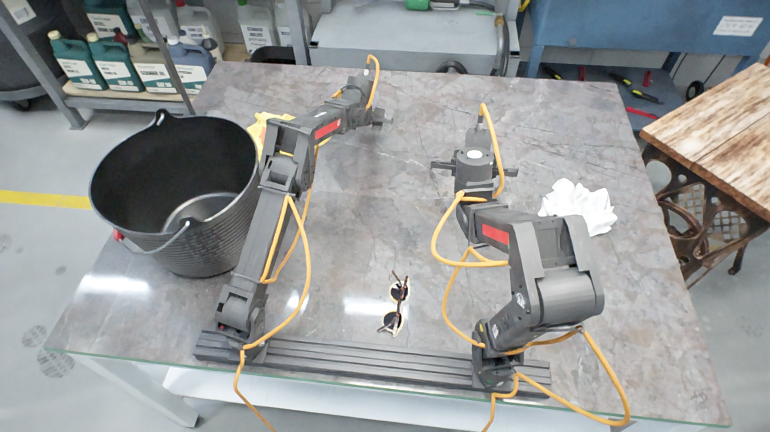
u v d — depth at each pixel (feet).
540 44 5.811
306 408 4.179
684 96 8.283
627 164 3.887
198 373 4.396
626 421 1.873
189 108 4.212
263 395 4.257
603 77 7.609
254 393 4.270
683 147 3.930
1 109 8.302
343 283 3.182
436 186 3.753
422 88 4.607
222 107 4.454
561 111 4.349
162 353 2.875
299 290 3.151
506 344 2.101
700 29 5.429
